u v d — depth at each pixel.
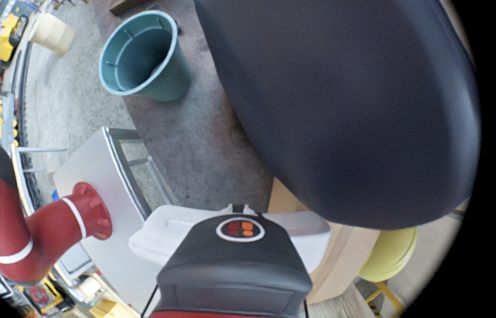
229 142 0.339
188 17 0.391
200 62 0.369
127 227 0.332
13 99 1.830
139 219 0.327
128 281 0.318
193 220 0.150
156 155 0.368
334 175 0.051
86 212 0.300
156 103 0.380
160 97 0.312
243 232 0.060
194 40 0.378
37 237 0.123
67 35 1.670
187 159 0.353
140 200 0.363
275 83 0.065
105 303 0.681
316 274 0.140
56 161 1.404
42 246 0.120
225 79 0.166
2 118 1.487
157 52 0.350
